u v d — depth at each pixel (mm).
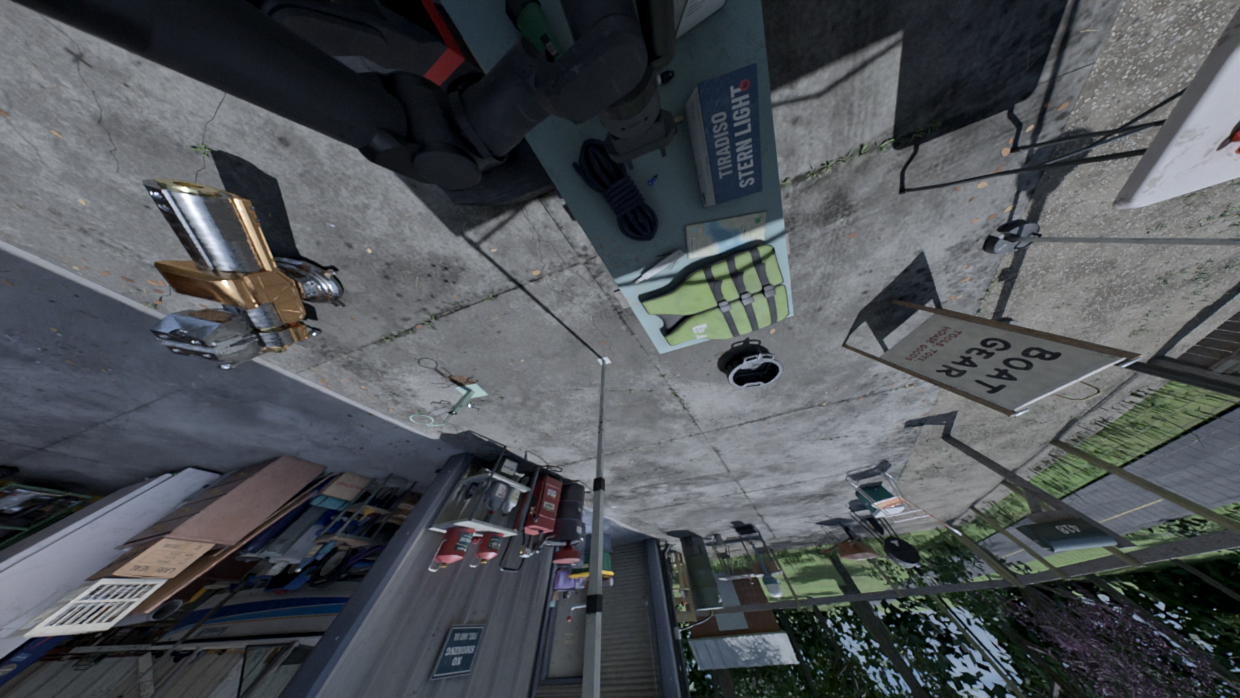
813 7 893
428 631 1819
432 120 289
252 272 1105
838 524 5834
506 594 2409
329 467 2814
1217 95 589
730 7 438
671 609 4752
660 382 2180
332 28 349
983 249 1536
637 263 730
